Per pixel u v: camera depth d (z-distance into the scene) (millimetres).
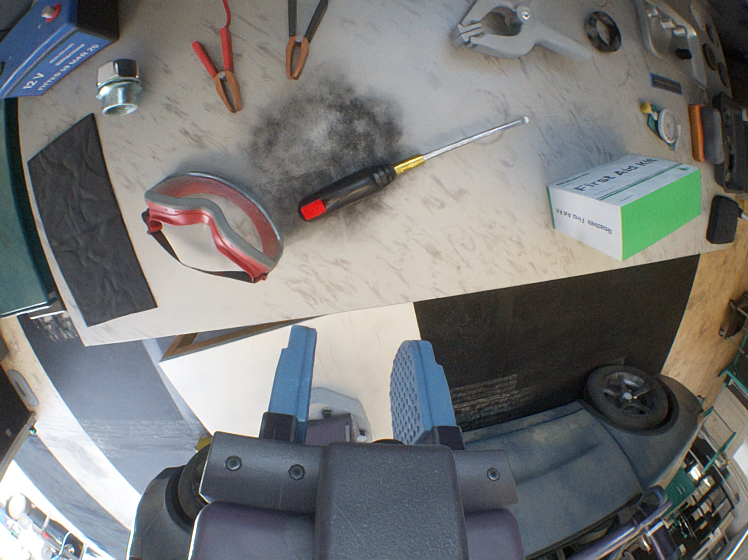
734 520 1289
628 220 233
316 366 599
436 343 1513
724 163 295
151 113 264
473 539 68
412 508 56
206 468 71
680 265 1489
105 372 1426
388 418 683
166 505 1218
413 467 63
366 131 301
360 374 617
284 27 245
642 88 281
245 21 237
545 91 289
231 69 249
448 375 1615
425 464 64
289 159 306
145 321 370
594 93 289
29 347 1311
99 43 196
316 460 80
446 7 245
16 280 311
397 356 151
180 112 269
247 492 69
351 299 383
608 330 1630
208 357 570
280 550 59
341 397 625
